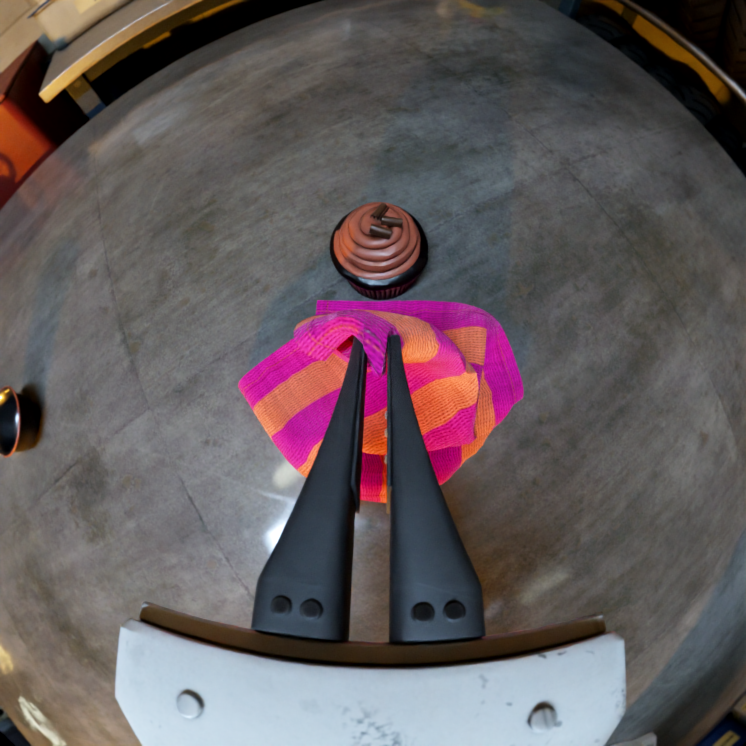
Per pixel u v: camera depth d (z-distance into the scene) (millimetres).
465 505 218
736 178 281
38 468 226
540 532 211
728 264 251
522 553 209
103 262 266
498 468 222
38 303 263
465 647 57
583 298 244
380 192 267
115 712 167
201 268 258
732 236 259
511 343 239
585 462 220
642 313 241
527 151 276
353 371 114
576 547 207
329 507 78
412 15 343
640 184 270
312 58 318
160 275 259
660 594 191
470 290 247
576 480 218
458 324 228
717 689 142
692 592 186
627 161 276
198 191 276
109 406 237
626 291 245
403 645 58
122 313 254
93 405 238
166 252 264
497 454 224
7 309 265
